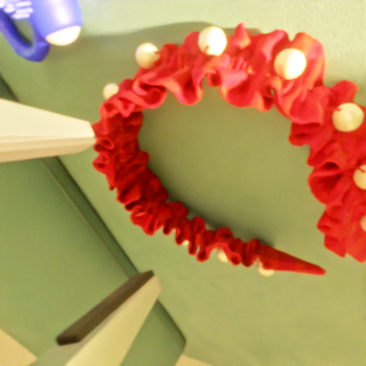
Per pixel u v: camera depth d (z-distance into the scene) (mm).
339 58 114
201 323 319
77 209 241
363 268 175
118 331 62
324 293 204
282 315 243
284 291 221
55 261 234
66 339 58
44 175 220
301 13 110
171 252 253
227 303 268
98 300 265
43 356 58
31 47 158
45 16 126
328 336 235
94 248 255
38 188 217
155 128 173
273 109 137
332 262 183
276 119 140
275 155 152
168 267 271
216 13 122
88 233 250
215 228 208
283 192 164
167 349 333
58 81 182
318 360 265
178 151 177
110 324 61
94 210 257
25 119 63
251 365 334
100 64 161
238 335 300
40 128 65
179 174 189
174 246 245
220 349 342
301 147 143
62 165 233
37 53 155
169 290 300
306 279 203
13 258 219
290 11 111
